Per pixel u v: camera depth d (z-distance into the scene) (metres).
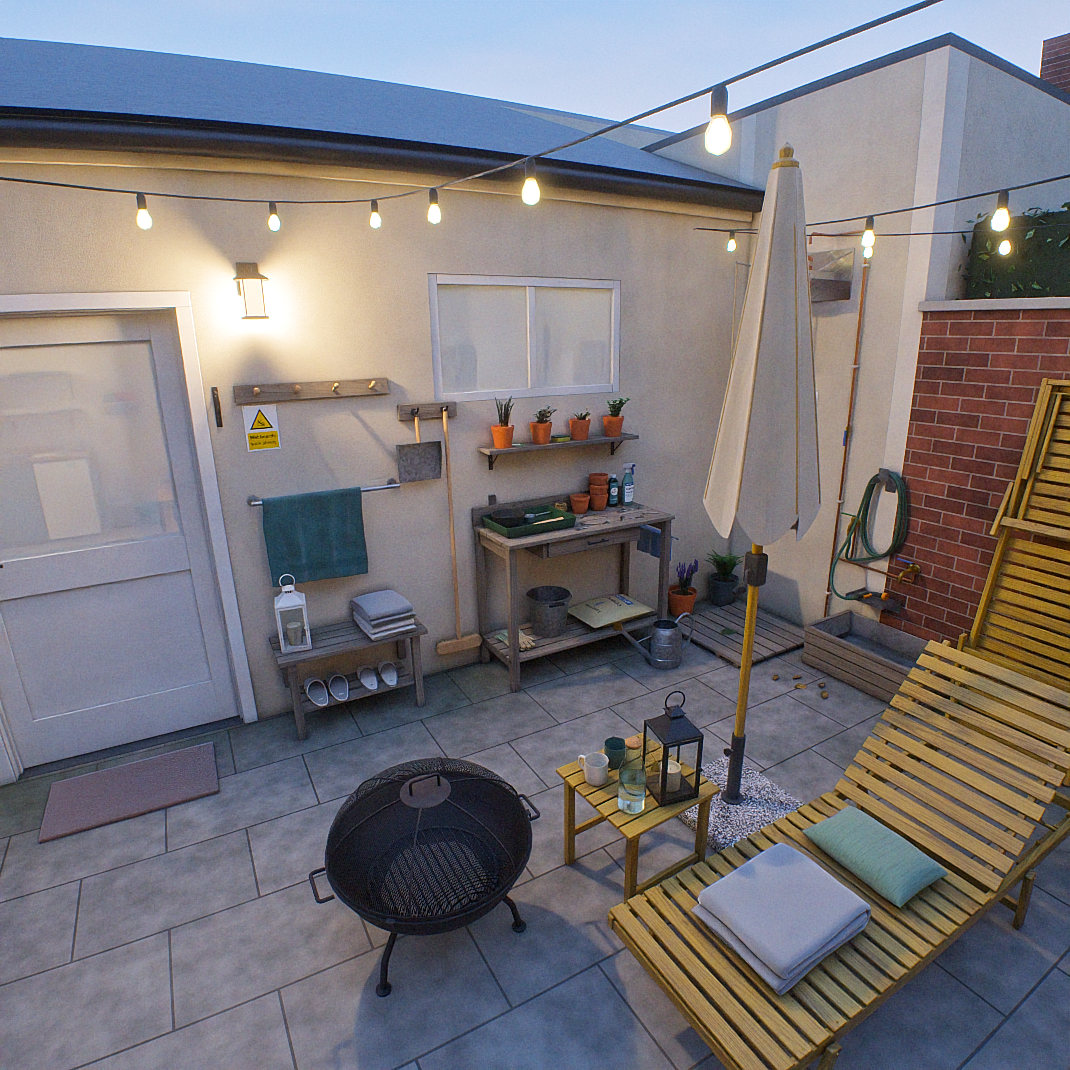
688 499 4.394
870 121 3.250
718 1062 1.629
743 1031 1.440
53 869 2.281
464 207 3.143
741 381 2.078
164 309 2.655
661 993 1.831
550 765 2.897
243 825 2.534
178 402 2.813
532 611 3.722
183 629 3.078
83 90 2.691
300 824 2.543
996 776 1.946
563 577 4.032
